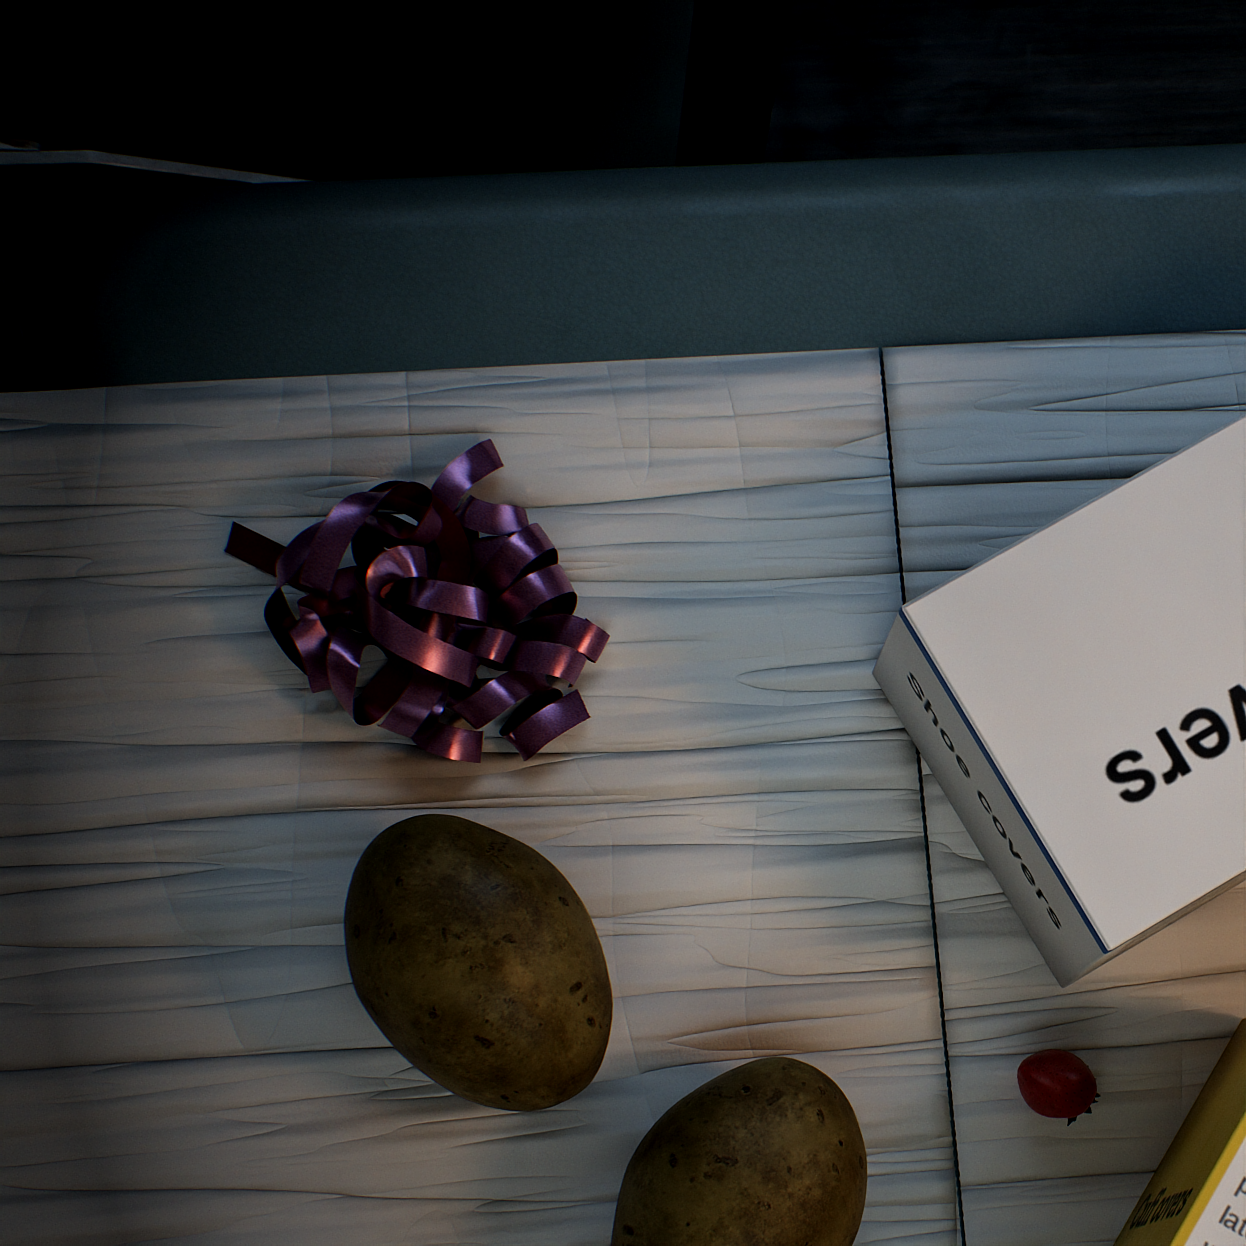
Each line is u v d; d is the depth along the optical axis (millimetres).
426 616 1076
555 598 1104
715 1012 1092
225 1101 1063
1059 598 1034
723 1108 1026
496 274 1125
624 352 1127
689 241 1138
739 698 1110
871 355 1137
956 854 1112
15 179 1121
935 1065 1100
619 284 1131
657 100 1751
